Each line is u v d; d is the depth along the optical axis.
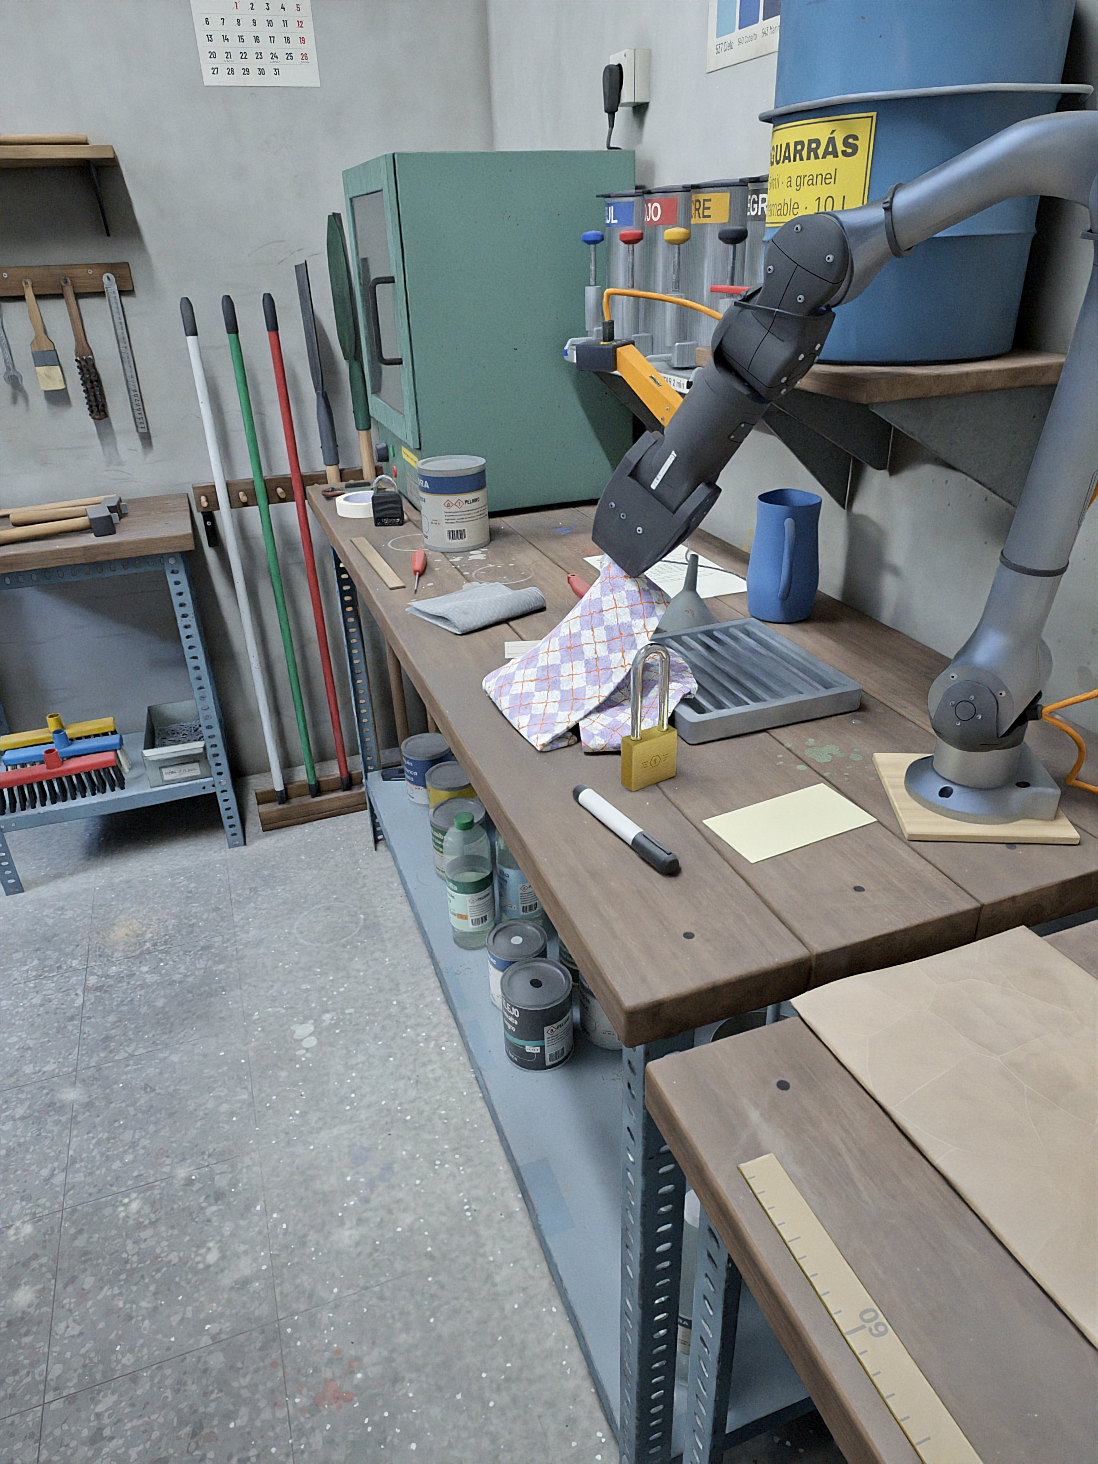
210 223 2.087
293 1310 1.339
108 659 2.415
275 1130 1.612
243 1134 1.606
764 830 0.796
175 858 2.335
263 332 2.214
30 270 2.000
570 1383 1.243
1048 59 0.751
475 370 1.575
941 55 0.728
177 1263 1.407
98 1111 1.659
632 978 0.646
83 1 1.857
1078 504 0.675
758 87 1.242
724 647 1.136
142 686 2.474
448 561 1.486
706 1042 1.491
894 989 0.647
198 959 2.003
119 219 2.028
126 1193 1.513
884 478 1.153
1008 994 0.647
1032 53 0.738
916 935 0.693
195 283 2.126
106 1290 1.374
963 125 0.748
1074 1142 0.537
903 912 0.699
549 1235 1.212
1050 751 0.901
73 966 1.996
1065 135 0.605
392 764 2.595
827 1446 1.170
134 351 2.142
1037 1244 0.482
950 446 0.863
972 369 0.807
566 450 1.688
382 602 1.327
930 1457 0.406
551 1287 1.357
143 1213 1.481
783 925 0.690
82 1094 1.693
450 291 1.509
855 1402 0.428
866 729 0.951
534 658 0.985
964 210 0.652
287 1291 1.364
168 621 2.425
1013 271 0.824
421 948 2.011
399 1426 1.204
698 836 0.794
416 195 1.434
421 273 1.483
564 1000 1.407
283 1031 1.813
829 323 0.758
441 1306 1.338
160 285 2.105
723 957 0.661
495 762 0.915
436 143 2.168
